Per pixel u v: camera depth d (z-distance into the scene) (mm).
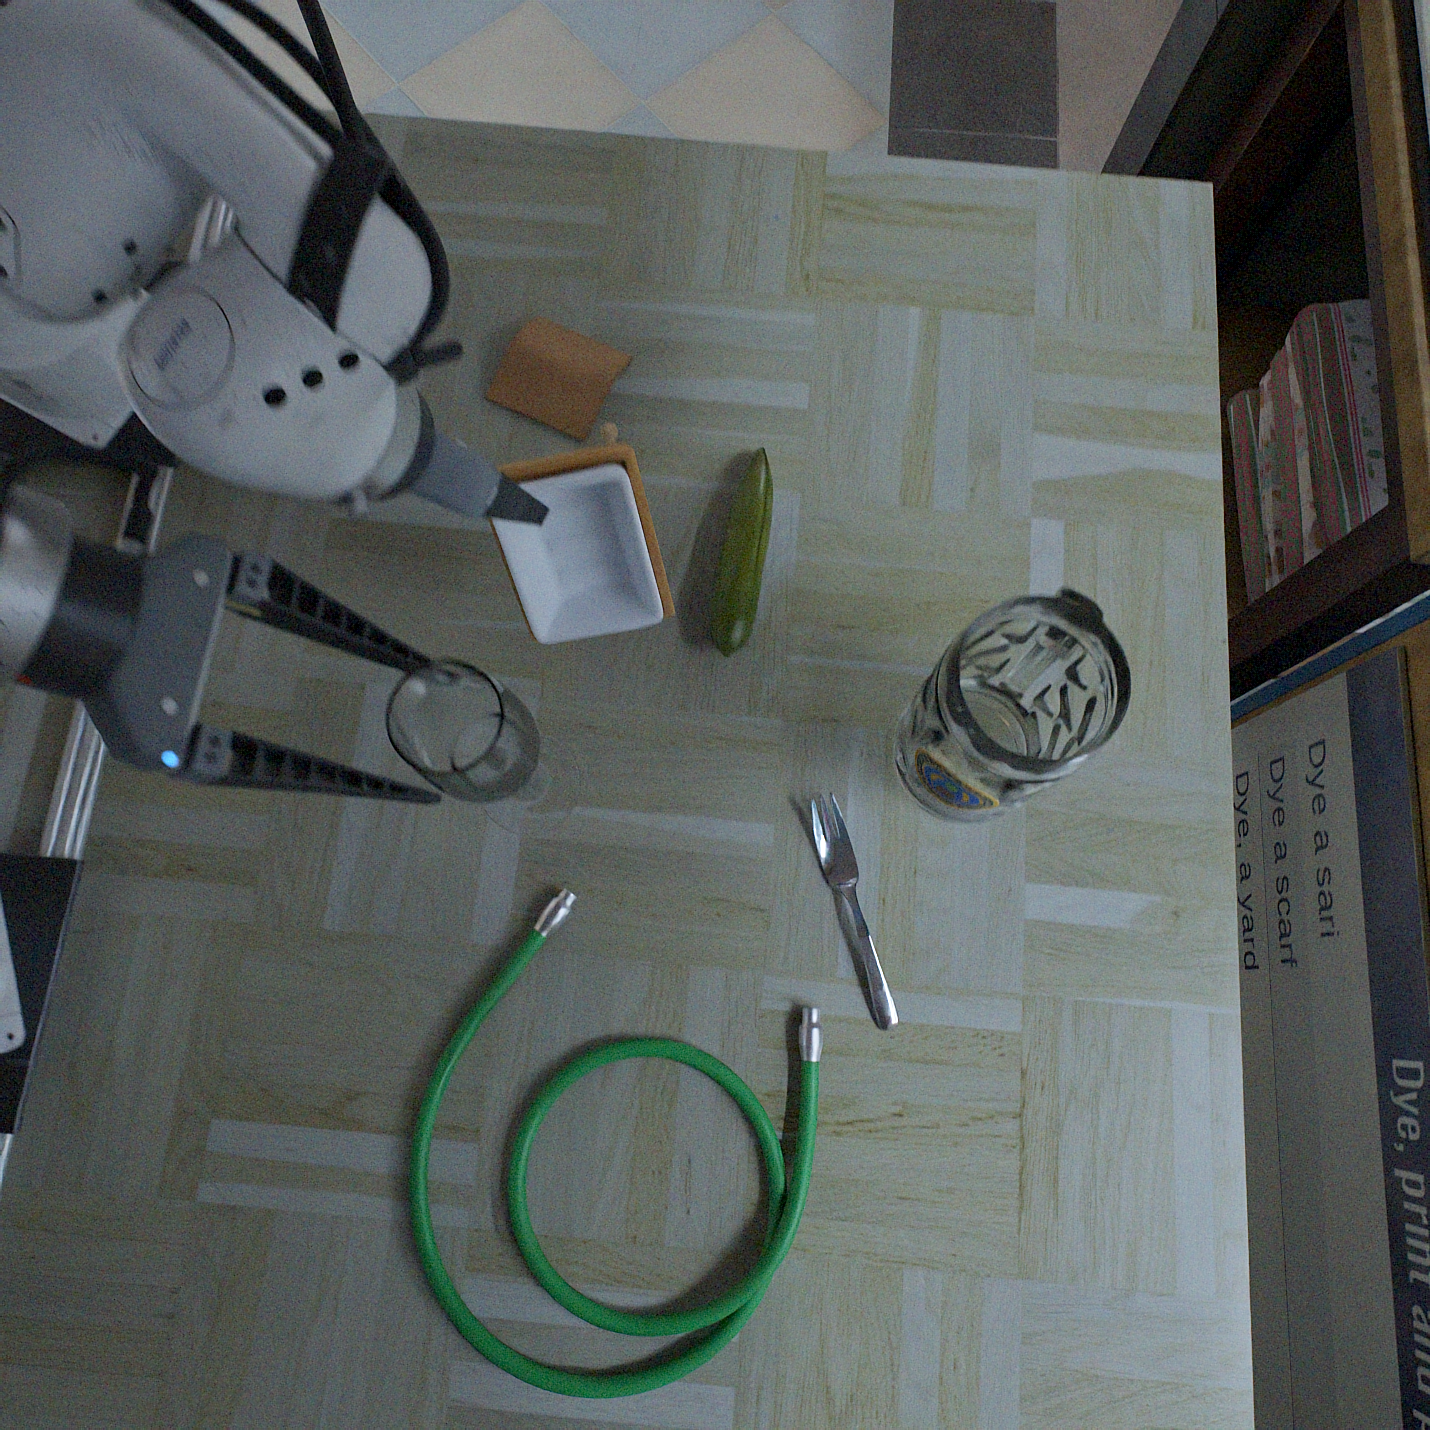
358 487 468
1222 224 1424
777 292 903
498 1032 749
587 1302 698
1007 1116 739
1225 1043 753
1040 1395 696
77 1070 739
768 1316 706
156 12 374
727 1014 754
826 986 760
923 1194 726
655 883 777
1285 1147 956
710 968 762
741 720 808
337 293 385
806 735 806
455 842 782
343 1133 731
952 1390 696
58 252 388
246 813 786
